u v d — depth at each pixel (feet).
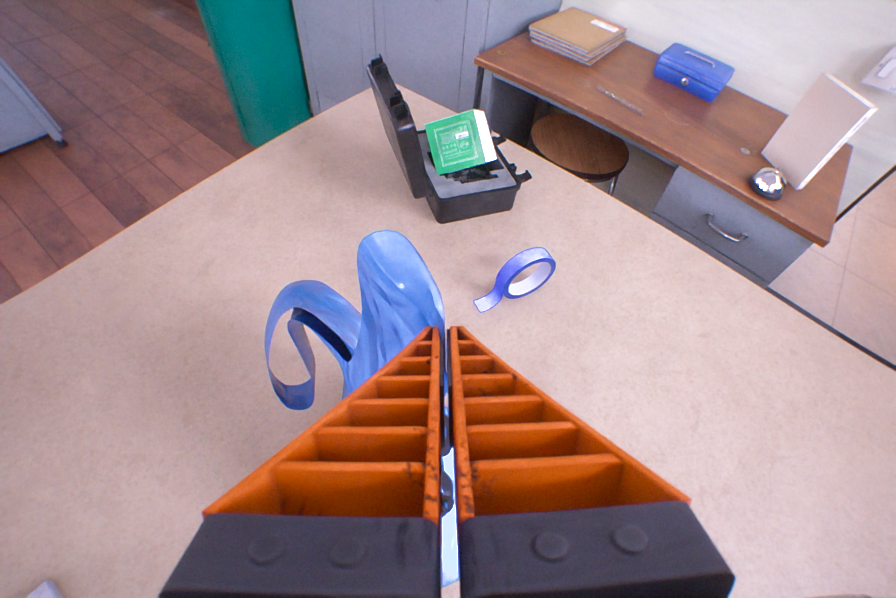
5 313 2.070
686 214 3.433
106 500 1.638
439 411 0.292
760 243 3.148
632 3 3.993
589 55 3.696
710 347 2.308
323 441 0.248
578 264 2.556
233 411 1.912
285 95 5.878
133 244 2.392
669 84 3.761
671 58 3.604
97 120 6.775
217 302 2.222
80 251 5.210
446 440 1.496
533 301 2.383
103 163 6.177
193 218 2.535
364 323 0.661
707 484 1.885
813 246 6.387
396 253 0.467
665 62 3.649
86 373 1.933
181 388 1.945
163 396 1.914
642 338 2.306
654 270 2.584
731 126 3.462
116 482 1.681
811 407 2.141
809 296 5.774
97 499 1.636
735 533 1.765
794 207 2.925
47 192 5.755
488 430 0.250
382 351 0.625
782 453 1.987
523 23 4.087
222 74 5.663
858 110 2.516
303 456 0.239
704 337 2.341
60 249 5.203
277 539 0.166
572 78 3.615
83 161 6.176
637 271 2.567
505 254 2.552
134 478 1.699
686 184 3.261
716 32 3.700
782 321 2.453
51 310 2.104
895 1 2.896
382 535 0.173
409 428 0.252
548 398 0.283
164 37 8.538
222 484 1.731
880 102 3.266
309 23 4.988
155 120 6.851
